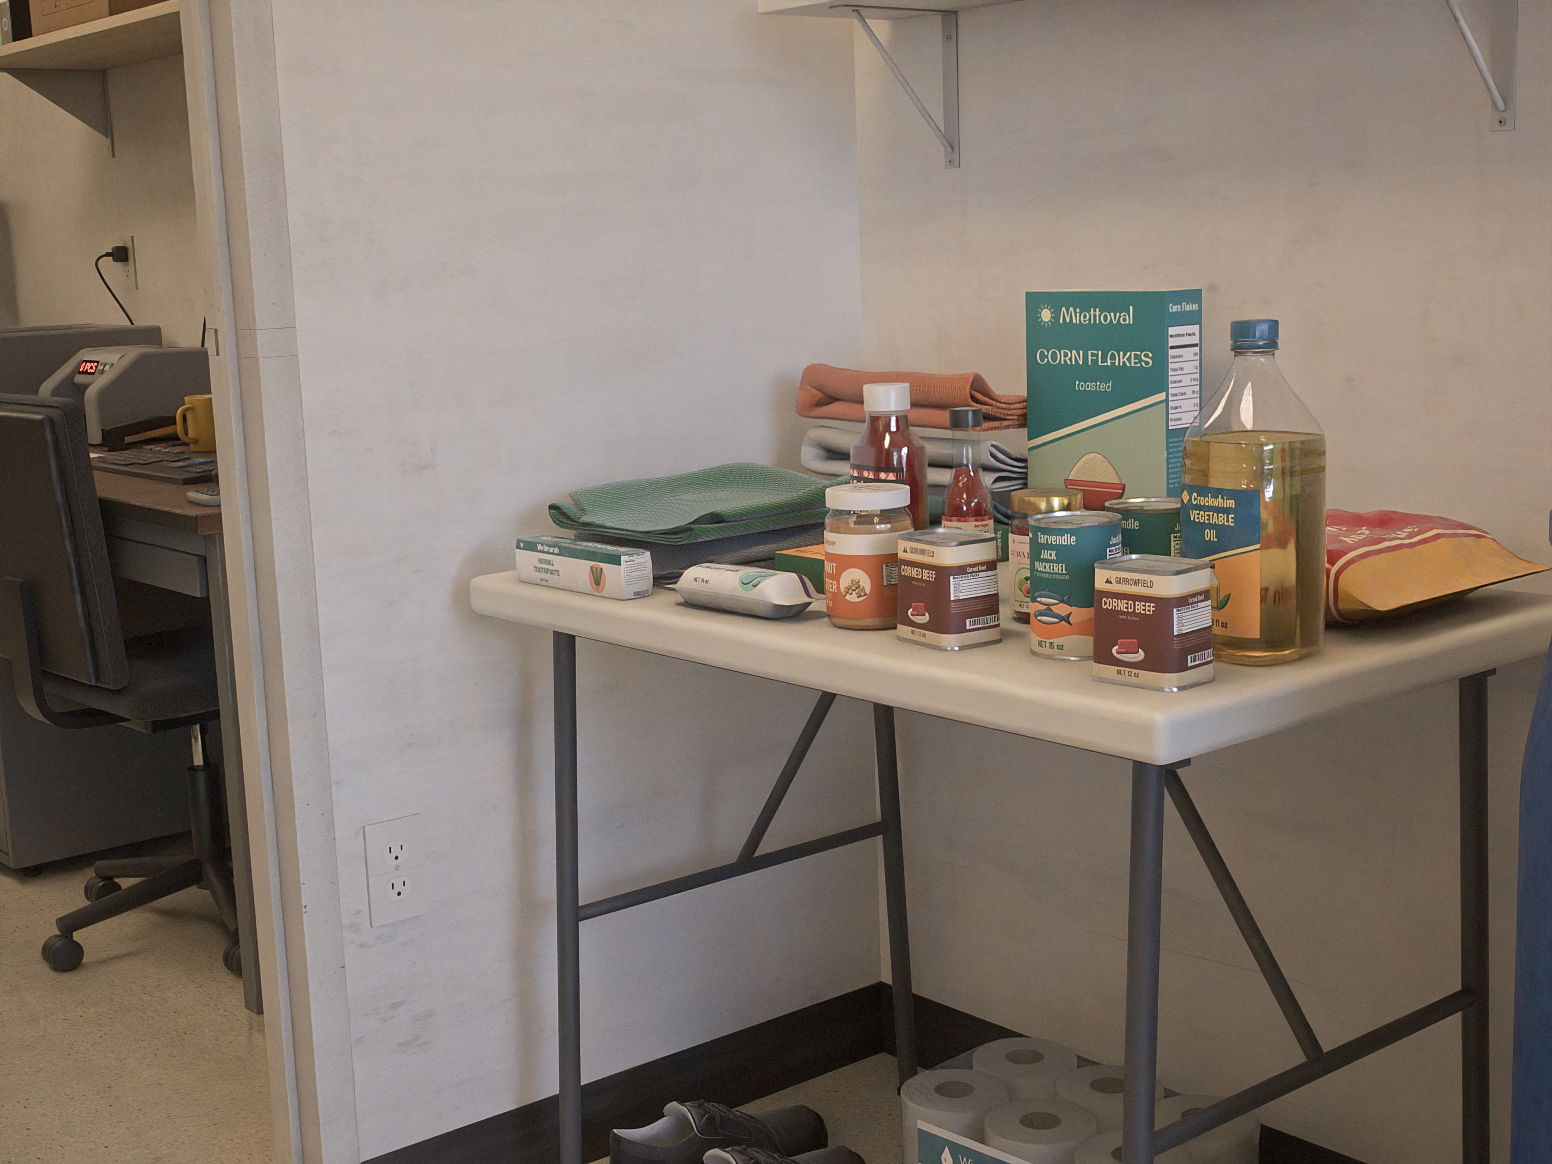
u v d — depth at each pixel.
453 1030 2.313
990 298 2.413
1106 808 2.382
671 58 2.359
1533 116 1.858
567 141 2.281
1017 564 1.812
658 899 2.482
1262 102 2.081
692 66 2.379
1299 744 2.156
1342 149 2.017
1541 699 1.373
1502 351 1.914
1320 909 2.165
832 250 2.547
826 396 2.428
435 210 2.184
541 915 2.374
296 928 2.192
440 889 2.281
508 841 2.333
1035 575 1.670
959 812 2.577
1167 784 1.859
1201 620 1.552
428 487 2.216
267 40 2.043
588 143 2.299
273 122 2.056
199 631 3.418
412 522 2.208
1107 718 1.510
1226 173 2.128
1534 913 1.349
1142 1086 1.607
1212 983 2.294
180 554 2.869
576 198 2.297
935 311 2.487
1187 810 1.848
